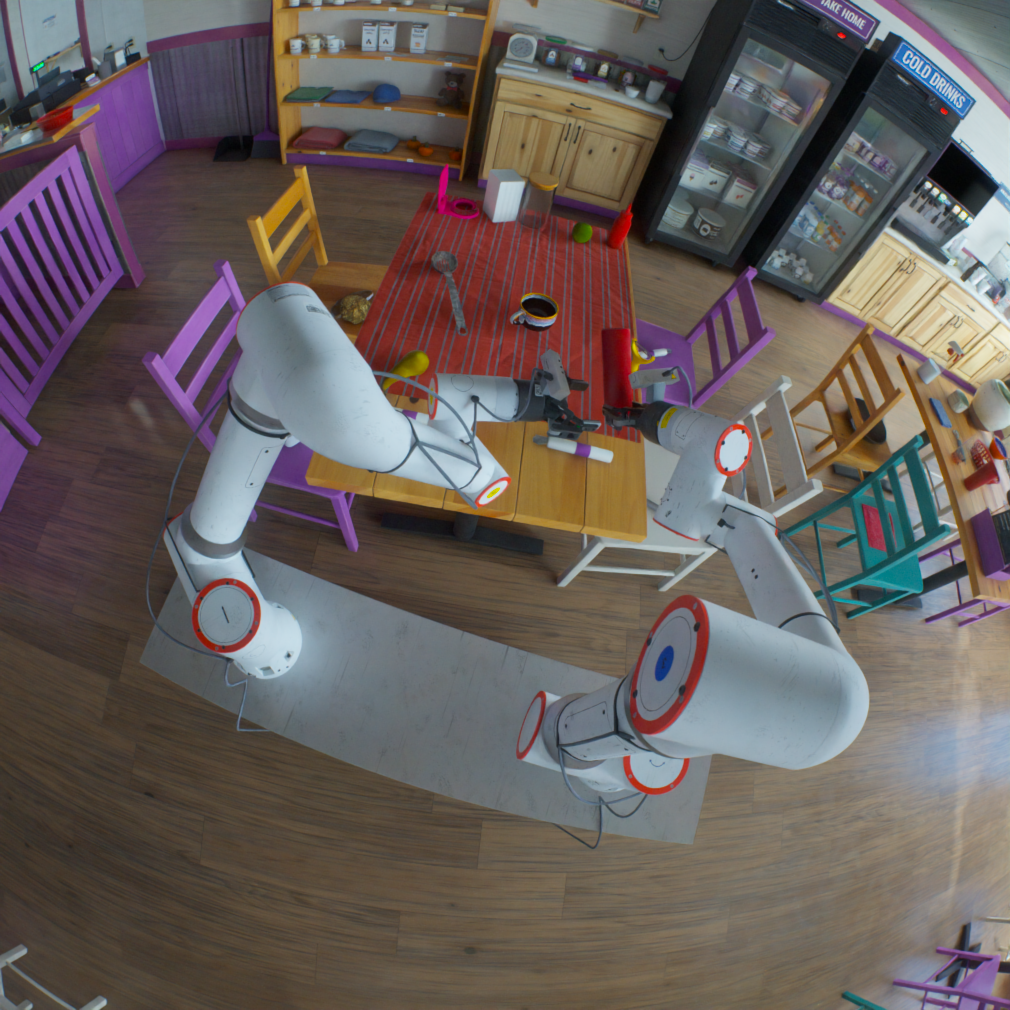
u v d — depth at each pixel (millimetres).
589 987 1137
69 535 1423
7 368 1245
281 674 800
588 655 1679
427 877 1250
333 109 2580
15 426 1371
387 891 1203
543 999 1097
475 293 1296
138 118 2184
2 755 989
